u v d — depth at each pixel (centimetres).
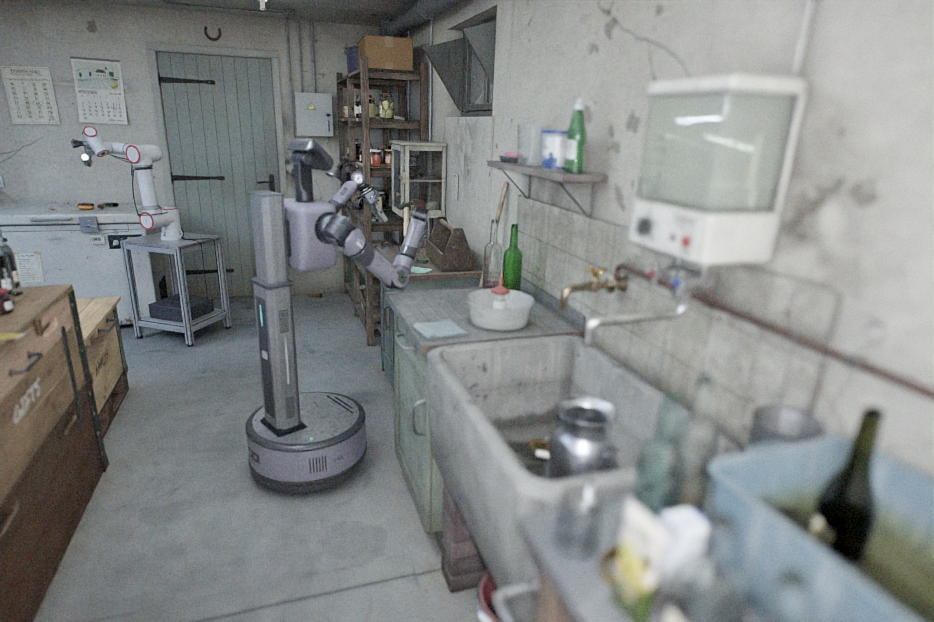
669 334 154.4
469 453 142.2
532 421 195.4
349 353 390.8
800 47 109.7
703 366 142.6
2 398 167.9
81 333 236.4
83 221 388.4
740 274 129.1
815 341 109.0
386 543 215.4
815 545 73.8
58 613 180.6
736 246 116.1
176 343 397.8
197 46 435.4
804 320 114.1
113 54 421.6
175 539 213.8
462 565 191.3
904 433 98.0
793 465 96.9
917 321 94.7
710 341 139.7
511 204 253.9
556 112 208.8
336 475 241.4
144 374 348.7
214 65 444.1
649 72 156.3
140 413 303.0
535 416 195.5
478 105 312.2
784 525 77.4
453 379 156.7
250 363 369.4
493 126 267.4
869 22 98.9
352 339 416.1
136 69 429.0
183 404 314.0
